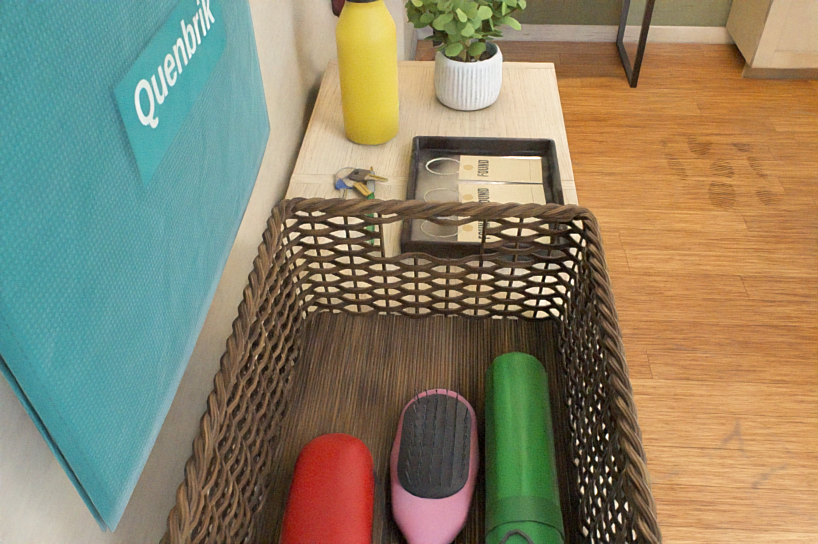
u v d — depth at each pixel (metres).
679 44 3.168
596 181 2.429
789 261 2.116
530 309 0.646
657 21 3.133
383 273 0.632
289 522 0.480
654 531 0.379
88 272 0.295
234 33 0.472
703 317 1.958
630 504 0.407
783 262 2.114
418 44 3.218
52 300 0.273
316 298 0.661
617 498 0.424
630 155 2.538
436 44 2.816
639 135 2.632
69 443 0.295
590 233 0.558
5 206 0.242
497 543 0.458
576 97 2.844
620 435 0.431
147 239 0.346
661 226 2.247
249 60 0.519
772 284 2.047
